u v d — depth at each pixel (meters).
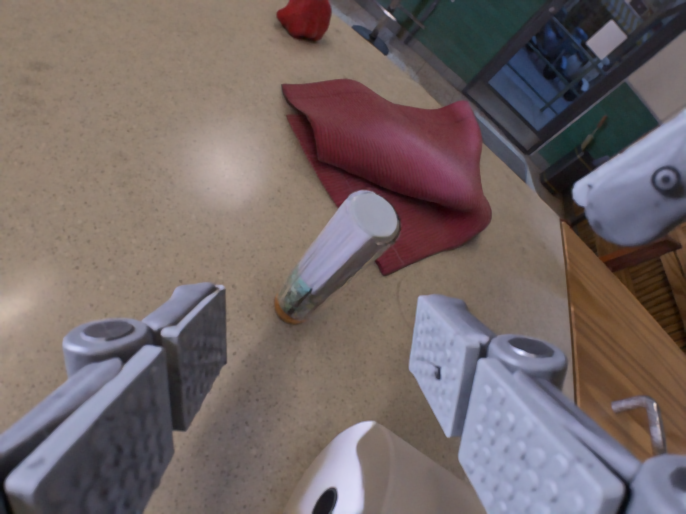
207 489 0.128
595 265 0.466
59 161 0.155
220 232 0.185
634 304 0.490
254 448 0.145
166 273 0.160
